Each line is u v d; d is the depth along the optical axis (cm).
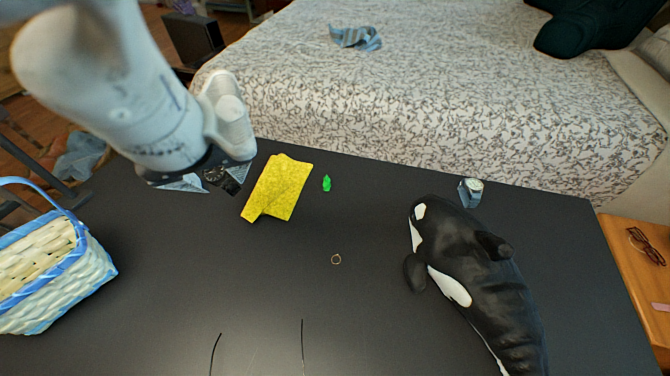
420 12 145.4
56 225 48.8
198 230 58.3
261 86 98.4
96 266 45.6
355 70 100.7
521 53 108.9
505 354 38.5
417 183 66.8
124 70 13.6
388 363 41.7
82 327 45.6
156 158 20.8
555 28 100.4
